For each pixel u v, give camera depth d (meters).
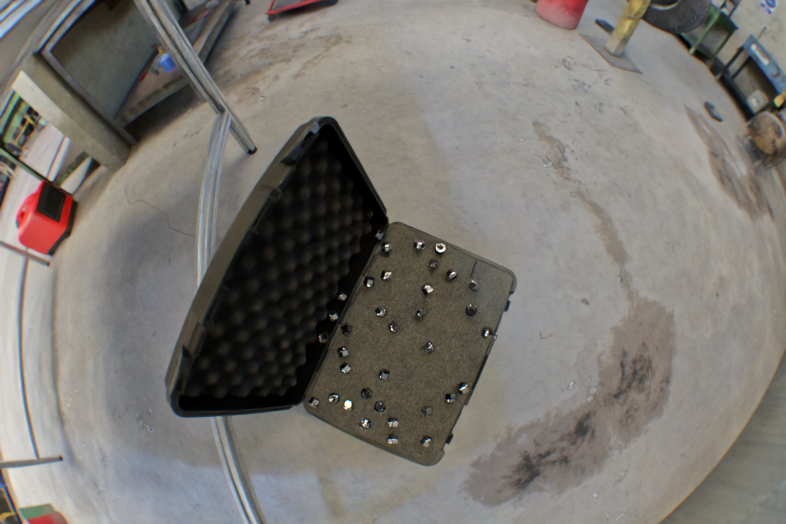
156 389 0.579
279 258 0.401
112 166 0.790
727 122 0.997
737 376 0.524
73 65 0.327
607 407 0.564
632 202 0.733
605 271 0.669
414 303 0.561
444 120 0.810
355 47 0.949
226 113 0.585
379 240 0.584
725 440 0.446
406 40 0.959
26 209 0.452
